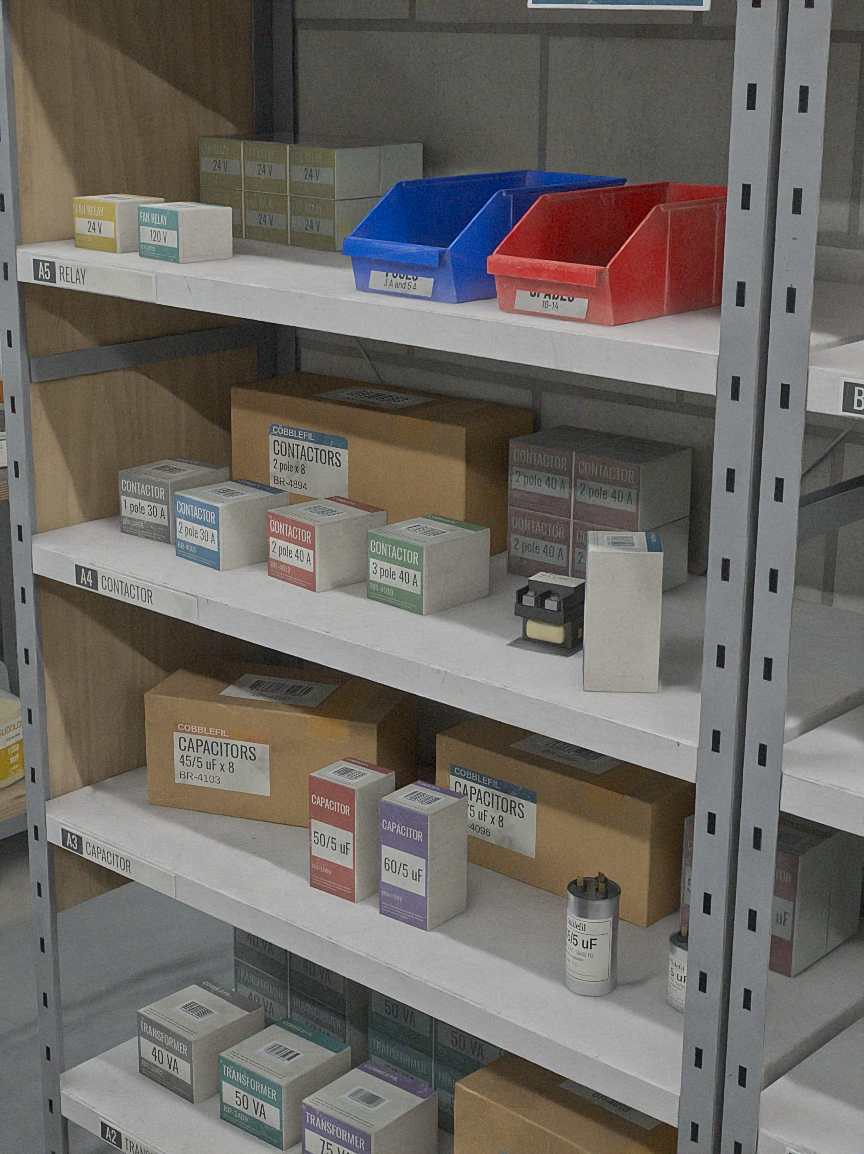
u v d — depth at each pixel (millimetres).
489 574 2139
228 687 2345
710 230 1760
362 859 2106
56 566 2215
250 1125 2350
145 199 2132
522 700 1777
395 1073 2322
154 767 2348
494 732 2213
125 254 2108
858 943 2036
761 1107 1733
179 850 2240
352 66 2343
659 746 1682
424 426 2156
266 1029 2418
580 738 1740
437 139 2278
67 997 3673
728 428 1563
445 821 2036
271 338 2511
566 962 1934
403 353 2385
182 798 2347
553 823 2117
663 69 2050
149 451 2397
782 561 1556
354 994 2452
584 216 1822
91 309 2285
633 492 2009
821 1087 1766
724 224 1775
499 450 2179
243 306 1915
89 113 2226
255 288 1899
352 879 2107
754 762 1616
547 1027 1864
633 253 1677
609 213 1851
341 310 1827
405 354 2383
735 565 1587
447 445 2142
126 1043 2556
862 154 1919
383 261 1830
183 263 2040
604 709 1736
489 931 2054
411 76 2285
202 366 2435
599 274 1662
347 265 2040
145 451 2392
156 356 2364
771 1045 1836
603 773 2099
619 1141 2014
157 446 2405
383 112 2325
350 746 2252
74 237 2245
